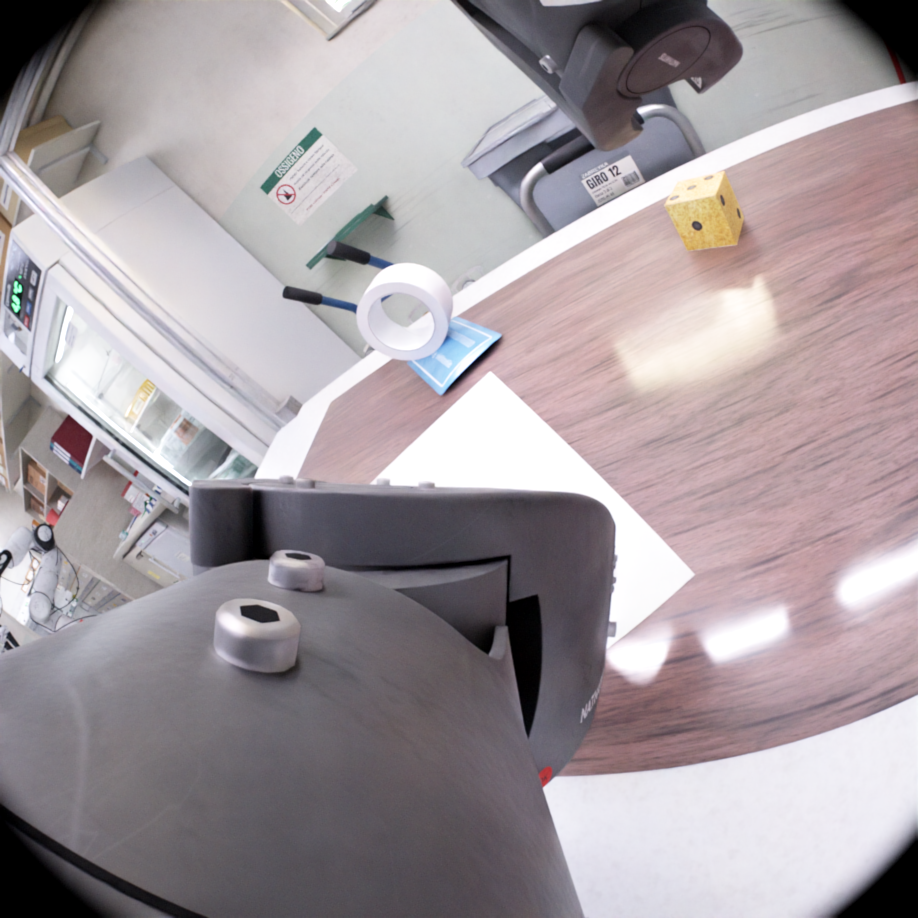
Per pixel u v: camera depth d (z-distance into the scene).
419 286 0.455
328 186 1.218
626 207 0.485
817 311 0.216
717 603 0.173
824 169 0.274
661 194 0.449
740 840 0.100
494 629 0.075
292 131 1.074
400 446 0.466
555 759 0.097
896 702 0.090
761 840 0.094
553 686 0.095
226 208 1.274
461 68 0.917
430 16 0.793
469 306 0.595
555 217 0.717
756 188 0.331
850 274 0.207
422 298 0.464
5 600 4.268
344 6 0.790
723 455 0.216
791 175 0.304
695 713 0.149
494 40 0.123
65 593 5.357
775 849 0.087
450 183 1.199
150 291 0.673
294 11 0.757
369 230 1.338
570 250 0.501
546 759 0.094
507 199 1.220
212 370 0.781
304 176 1.190
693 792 0.127
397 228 1.328
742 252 0.295
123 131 0.981
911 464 0.133
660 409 0.266
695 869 0.102
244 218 1.307
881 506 0.138
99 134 0.963
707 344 0.269
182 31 0.732
